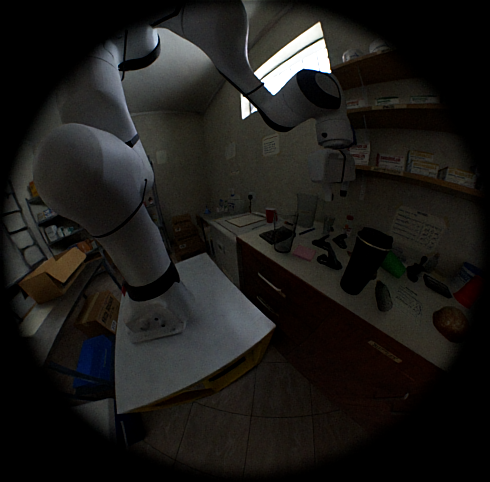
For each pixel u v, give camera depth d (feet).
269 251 1.477
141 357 0.419
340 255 1.269
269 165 3.127
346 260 1.165
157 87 2.193
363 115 0.677
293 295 1.223
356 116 0.771
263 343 0.782
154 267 0.567
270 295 1.647
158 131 4.593
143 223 0.466
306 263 1.212
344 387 0.604
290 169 2.626
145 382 0.287
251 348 0.620
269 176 3.286
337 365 0.739
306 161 2.195
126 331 0.530
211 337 0.660
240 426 0.711
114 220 0.308
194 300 0.937
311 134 1.802
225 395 1.318
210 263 1.458
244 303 0.937
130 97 2.009
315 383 1.100
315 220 2.537
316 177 0.667
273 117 0.626
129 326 0.499
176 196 7.060
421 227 0.714
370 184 1.303
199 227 7.433
